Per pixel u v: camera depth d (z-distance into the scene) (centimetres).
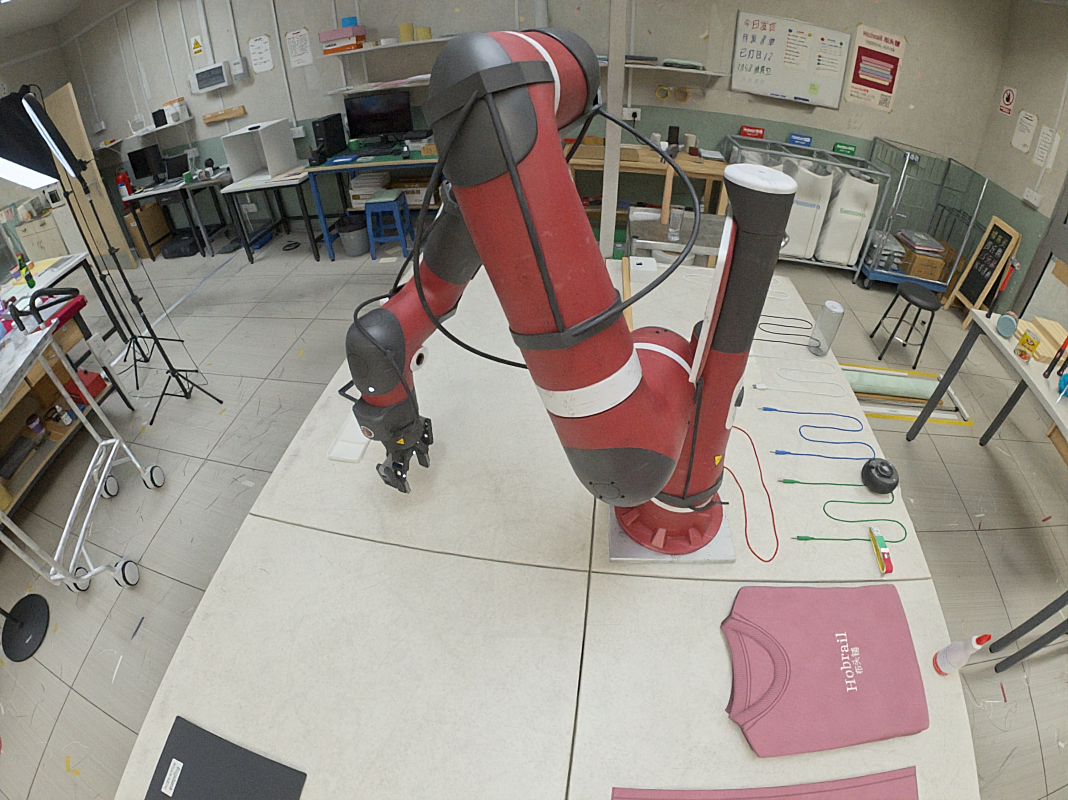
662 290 146.9
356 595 73.7
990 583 129.3
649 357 55.9
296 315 287.9
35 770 78.2
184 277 352.7
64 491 176.0
